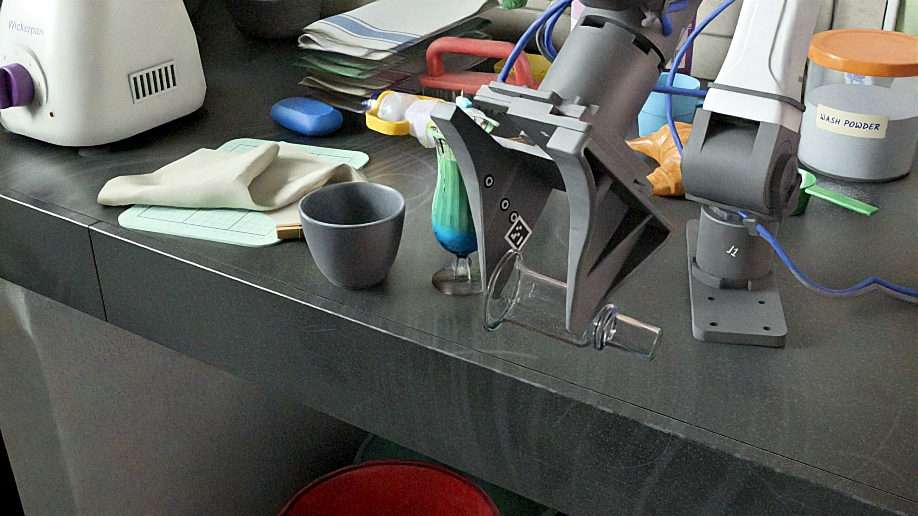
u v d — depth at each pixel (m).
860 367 0.745
